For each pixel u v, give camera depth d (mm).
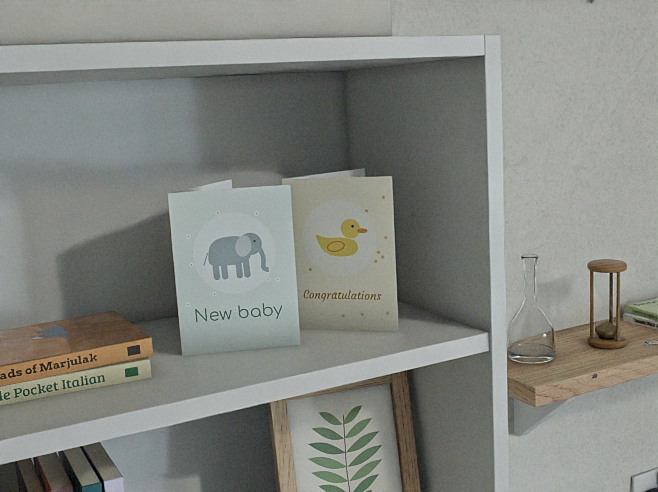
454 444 946
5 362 728
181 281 829
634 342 1250
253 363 804
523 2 1221
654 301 1381
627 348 1224
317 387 775
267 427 1078
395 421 996
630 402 1437
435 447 983
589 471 1412
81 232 936
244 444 1065
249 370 784
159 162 967
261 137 1023
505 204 1253
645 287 1418
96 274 950
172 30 681
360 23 764
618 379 1157
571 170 1306
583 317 1359
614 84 1326
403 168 967
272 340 851
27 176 902
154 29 674
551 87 1266
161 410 706
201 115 984
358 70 1028
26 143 897
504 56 1218
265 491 1088
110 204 947
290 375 763
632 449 1455
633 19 1327
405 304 994
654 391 1462
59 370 743
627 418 1439
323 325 906
